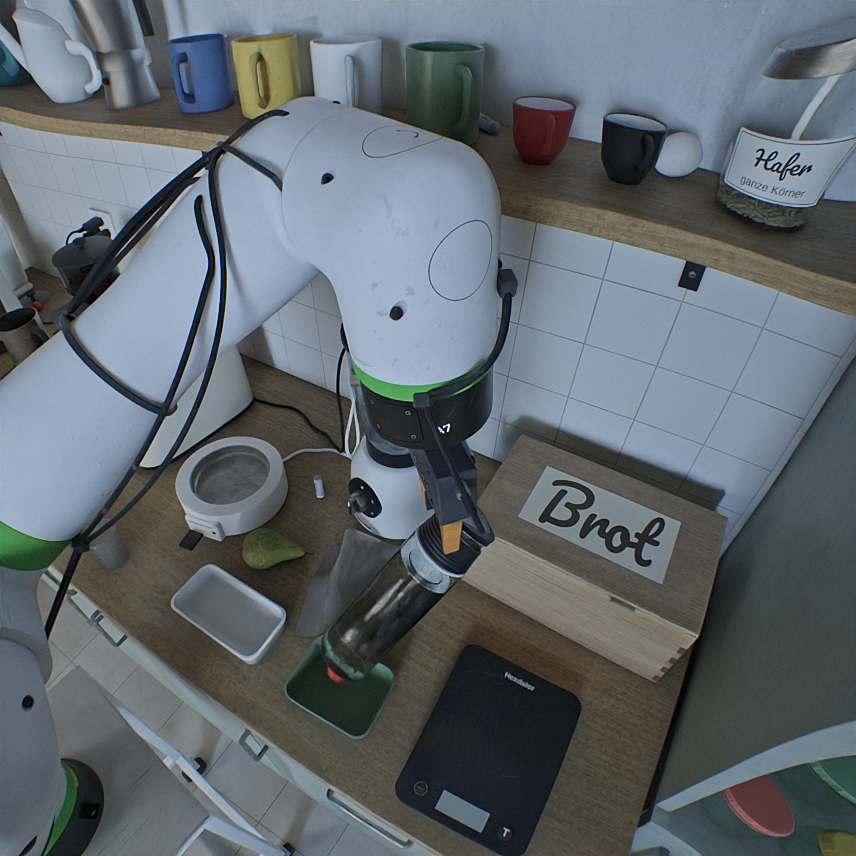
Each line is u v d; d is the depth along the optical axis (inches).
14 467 13.26
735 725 19.02
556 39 21.03
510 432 36.56
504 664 27.93
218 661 28.82
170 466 38.95
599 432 32.56
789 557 21.32
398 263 10.62
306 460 39.25
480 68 20.05
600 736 25.85
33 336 42.21
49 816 12.39
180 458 39.51
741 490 29.58
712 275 23.57
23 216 55.80
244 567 32.94
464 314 11.82
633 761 24.84
